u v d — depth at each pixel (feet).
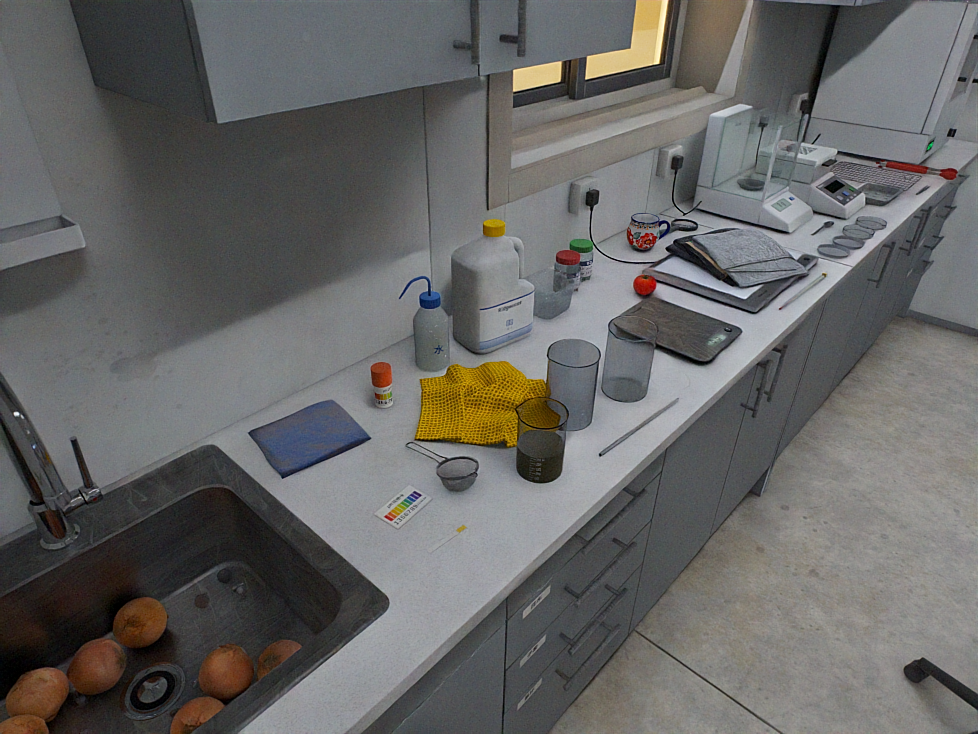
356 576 3.059
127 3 2.315
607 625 4.768
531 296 4.739
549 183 5.479
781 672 5.836
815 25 8.441
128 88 2.599
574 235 6.116
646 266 5.999
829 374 7.971
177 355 3.608
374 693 2.599
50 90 2.729
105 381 3.367
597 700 5.615
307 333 4.221
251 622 3.504
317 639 2.789
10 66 2.603
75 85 2.787
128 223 3.157
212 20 2.098
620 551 4.554
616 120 6.431
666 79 7.653
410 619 2.882
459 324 4.731
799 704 5.593
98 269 3.136
